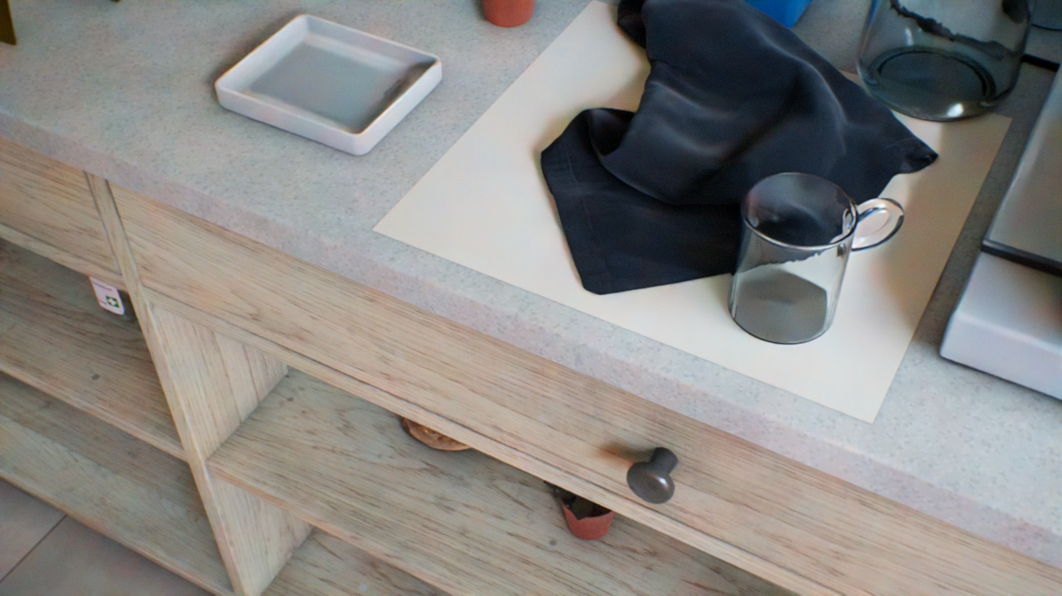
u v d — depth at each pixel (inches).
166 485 57.09
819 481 28.06
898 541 28.03
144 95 35.12
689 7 35.73
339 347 34.92
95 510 56.14
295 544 54.30
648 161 30.80
